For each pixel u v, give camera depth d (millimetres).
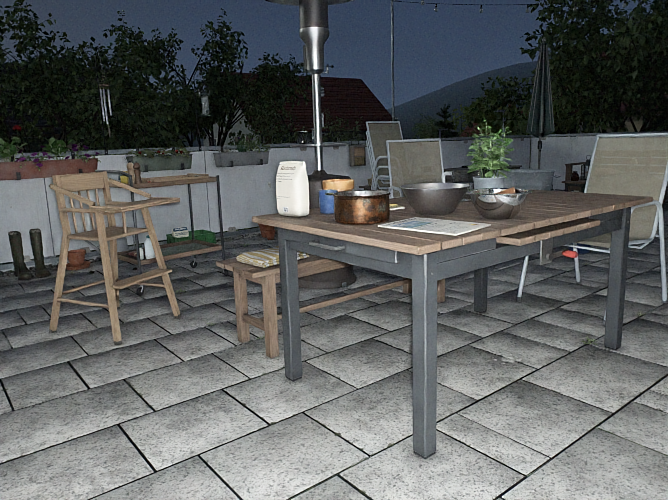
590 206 2243
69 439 1964
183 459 1818
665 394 2160
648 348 2614
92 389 2362
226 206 5864
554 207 2246
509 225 1842
